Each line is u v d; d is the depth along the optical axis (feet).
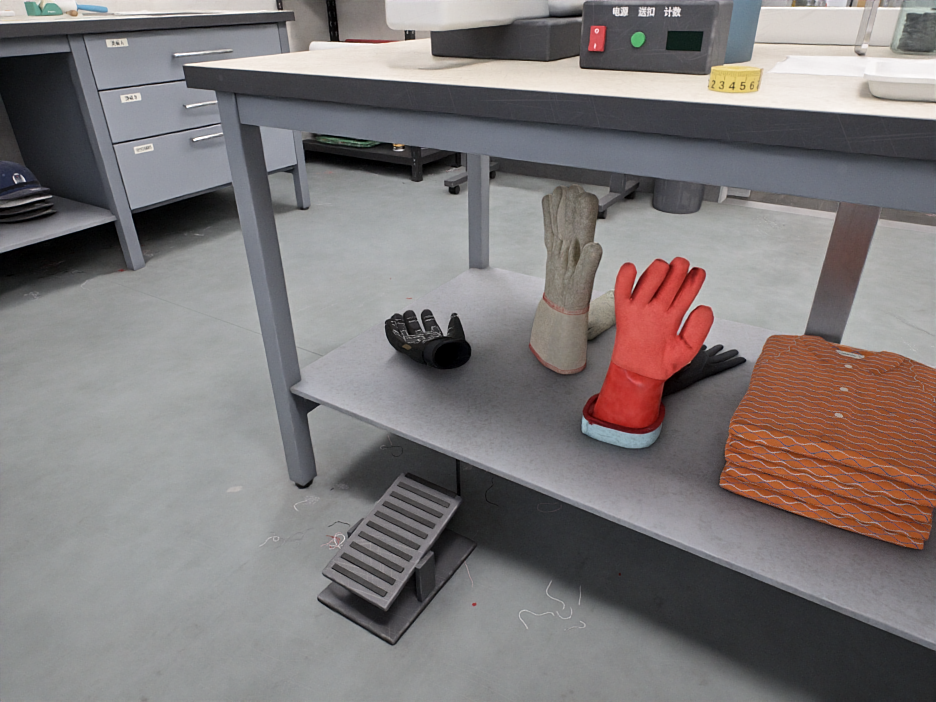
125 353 5.863
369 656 3.171
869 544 2.728
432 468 4.410
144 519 4.012
